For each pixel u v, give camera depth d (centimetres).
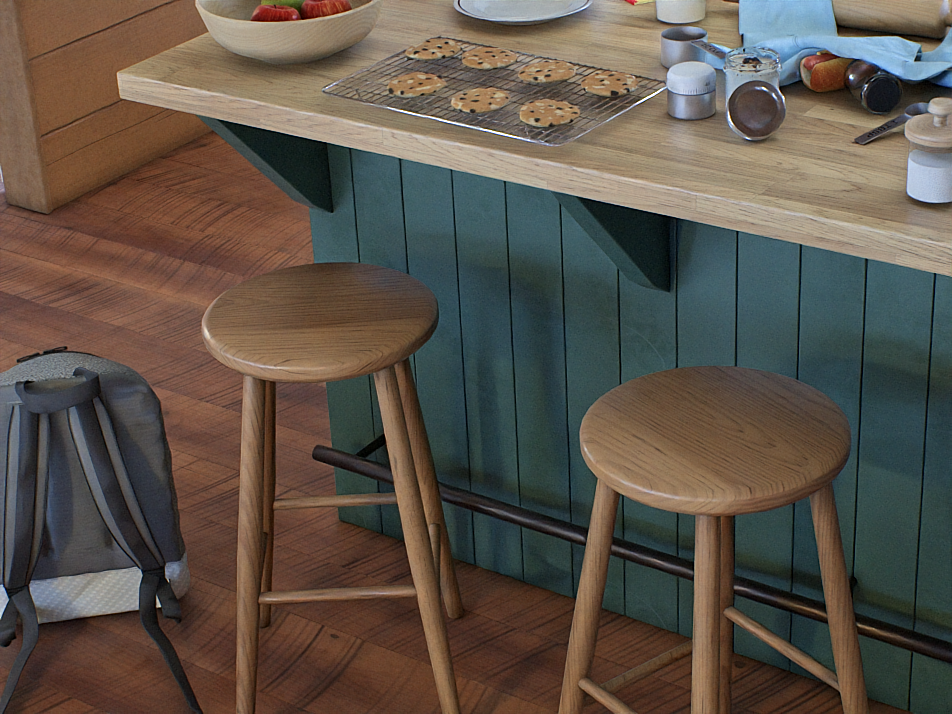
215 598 329.5
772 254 274.4
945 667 286.7
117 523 308.2
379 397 274.4
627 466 237.4
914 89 262.0
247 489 278.4
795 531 292.0
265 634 319.7
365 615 323.0
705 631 239.8
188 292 434.0
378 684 306.6
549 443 312.7
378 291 283.4
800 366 279.4
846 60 260.8
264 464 302.4
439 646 287.5
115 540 310.7
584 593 258.1
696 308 285.6
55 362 307.9
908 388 270.8
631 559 298.1
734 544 300.0
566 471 313.1
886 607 288.3
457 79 269.6
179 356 407.3
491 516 311.7
